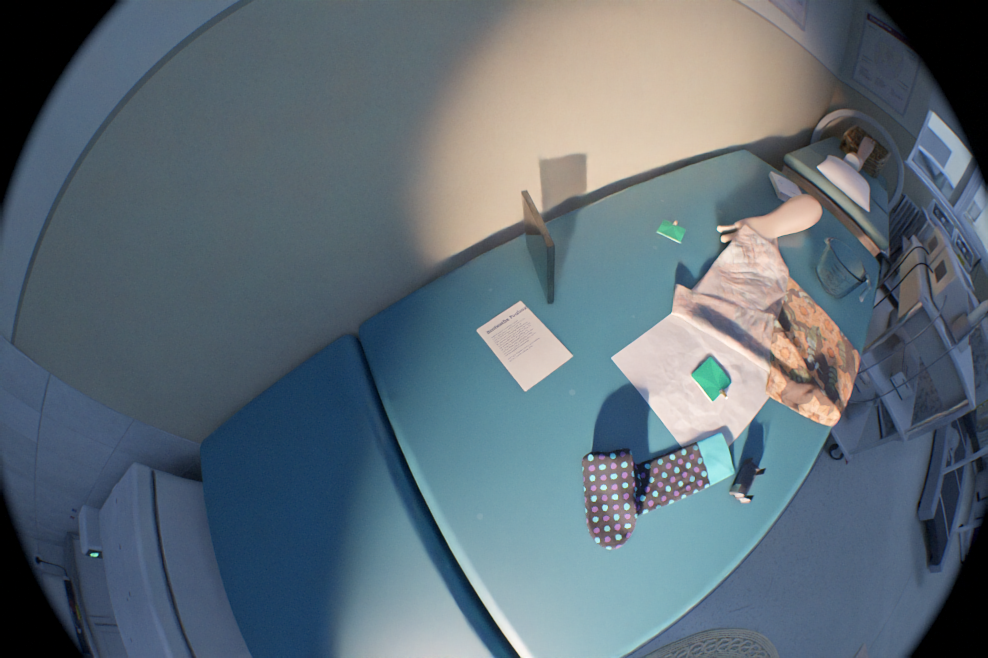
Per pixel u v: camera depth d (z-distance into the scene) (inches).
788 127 30.72
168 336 11.87
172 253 9.31
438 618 10.48
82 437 7.53
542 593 10.64
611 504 12.02
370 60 8.91
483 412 15.40
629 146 21.46
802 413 11.61
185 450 18.50
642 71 15.01
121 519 8.04
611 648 8.56
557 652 8.93
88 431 8.11
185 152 6.61
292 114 9.02
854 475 24.20
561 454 13.75
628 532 11.31
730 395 13.36
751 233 17.22
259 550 12.60
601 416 14.30
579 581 10.66
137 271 8.02
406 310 19.53
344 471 14.80
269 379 20.55
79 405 6.83
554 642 9.25
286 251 14.40
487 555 11.90
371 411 16.53
